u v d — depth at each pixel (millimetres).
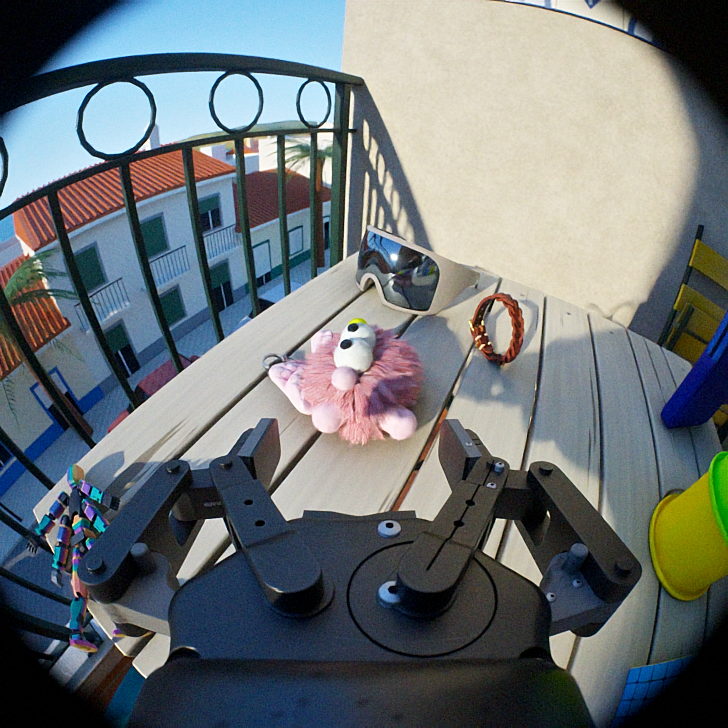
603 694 81
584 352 334
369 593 55
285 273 717
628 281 573
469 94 516
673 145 335
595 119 412
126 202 320
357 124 678
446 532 65
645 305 575
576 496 79
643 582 134
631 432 241
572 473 211
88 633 384
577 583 55
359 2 436
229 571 58
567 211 572
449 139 608
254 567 54
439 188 696
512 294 424
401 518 80
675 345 507
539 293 439
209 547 159
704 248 387
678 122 294
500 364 305
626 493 193
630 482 200
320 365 226
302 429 234
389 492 200
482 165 611
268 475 124
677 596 113
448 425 134
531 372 299
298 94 484
